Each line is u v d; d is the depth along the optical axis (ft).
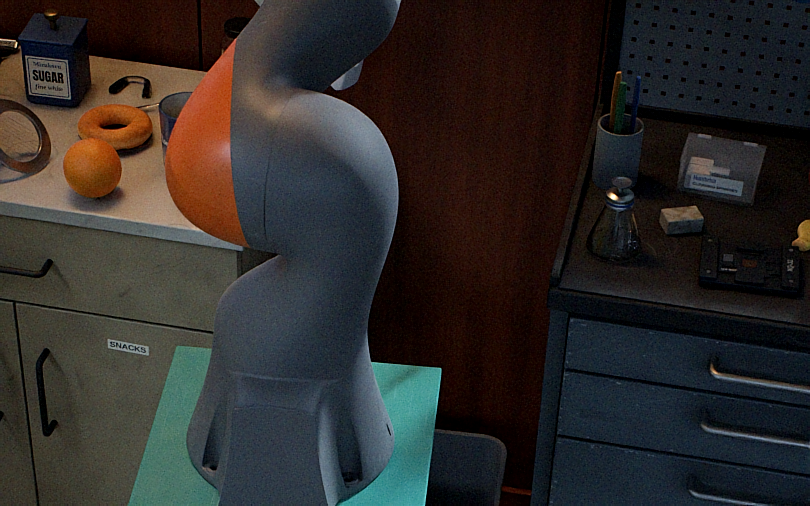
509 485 10.775
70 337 8.843
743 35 8.574
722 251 8.009
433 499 10.301
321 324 6.626
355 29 6.499
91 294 8.656
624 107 8.175
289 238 6.378
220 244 8.296
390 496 7.076
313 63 6.510
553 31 8.938
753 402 7.986
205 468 7.091
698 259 8.026
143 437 9.153
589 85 9.081
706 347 7.854
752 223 8.260
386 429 7.201
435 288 10.008
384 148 6.432
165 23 9.312
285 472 6.823
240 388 6.744
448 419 10.555
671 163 8.609
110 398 9.035
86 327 8.786
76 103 8.993
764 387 7.769
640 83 8.163
